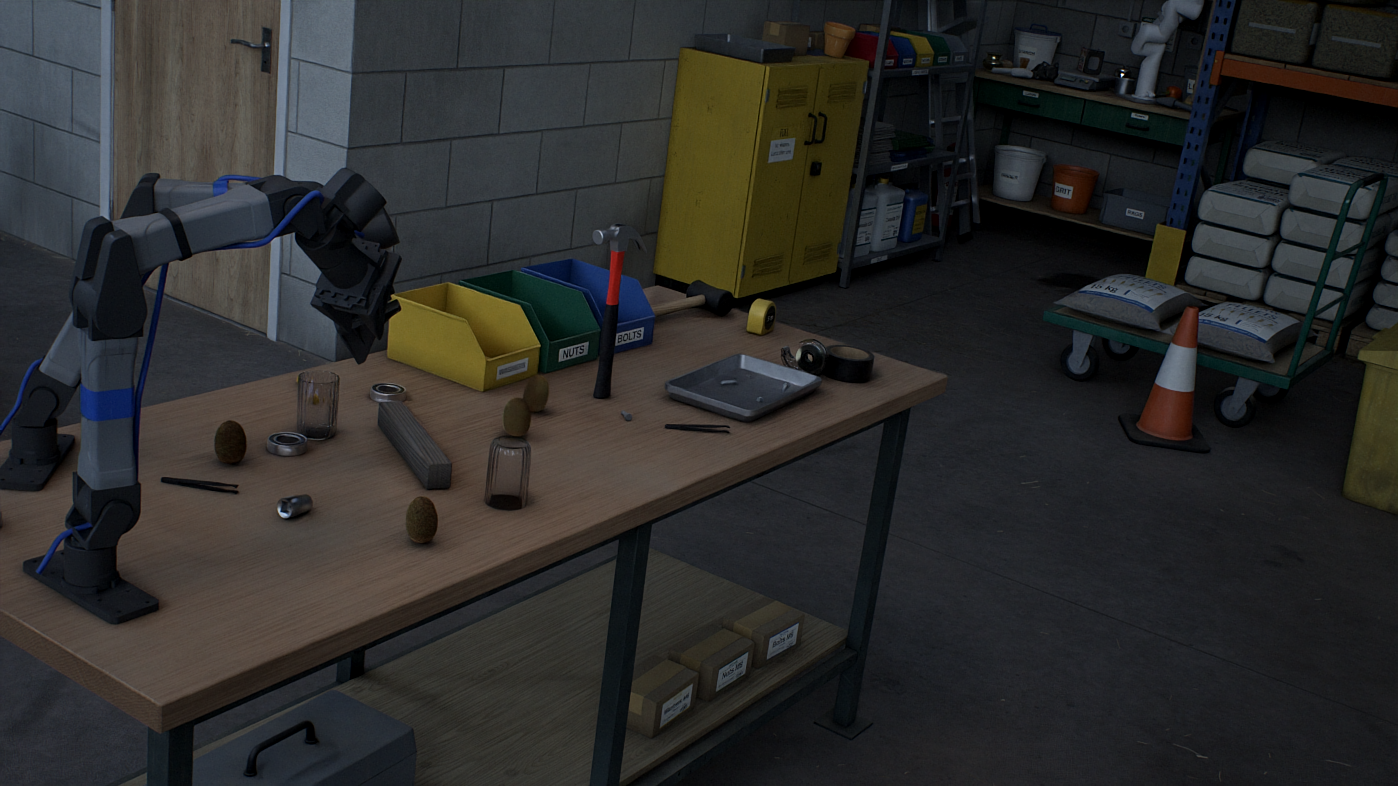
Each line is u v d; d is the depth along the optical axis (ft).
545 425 9.183
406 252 18.612
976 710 12.430
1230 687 13.368
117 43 19.292
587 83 20.485
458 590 7.190
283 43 17.567
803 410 10.028
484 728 9.921
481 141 19.135
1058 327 23.890
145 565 6.921
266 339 18.652
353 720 8.779
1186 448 19.109
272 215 6.510
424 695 10.200
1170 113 27.231
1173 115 27.208
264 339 18.643
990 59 29.187
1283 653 14.130
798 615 11.385
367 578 7.076
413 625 7.286
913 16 27.257
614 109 21.108
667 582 12.226
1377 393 17.723
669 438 9.244
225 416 8.678
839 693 11.849
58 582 6.607
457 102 18.601
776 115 21.645
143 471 7.853
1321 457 19.579
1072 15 29.961
